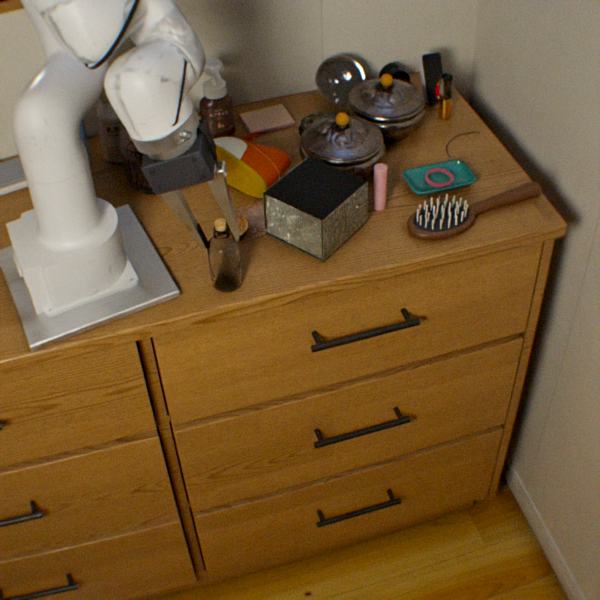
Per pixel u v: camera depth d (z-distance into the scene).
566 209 1.353
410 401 1.403
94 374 1.152
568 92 1.255
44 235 1.090
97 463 1.276
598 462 1.428
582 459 1.485
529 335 1.386
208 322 1.137
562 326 1.459
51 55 1.035
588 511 1.498
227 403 1.271
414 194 1.275
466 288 1.261
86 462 1.267
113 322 1.115
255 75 1.433
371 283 1.181
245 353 1.212
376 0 1.401
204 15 1.330
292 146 1.368
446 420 1.472
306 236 1.162
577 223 1.330
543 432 1.623
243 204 1.271
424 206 1.220
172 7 0.922
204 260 1.190
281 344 1.222
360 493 1.544
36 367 1.112
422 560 1.718
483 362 1.394
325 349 1.256
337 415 1.369
